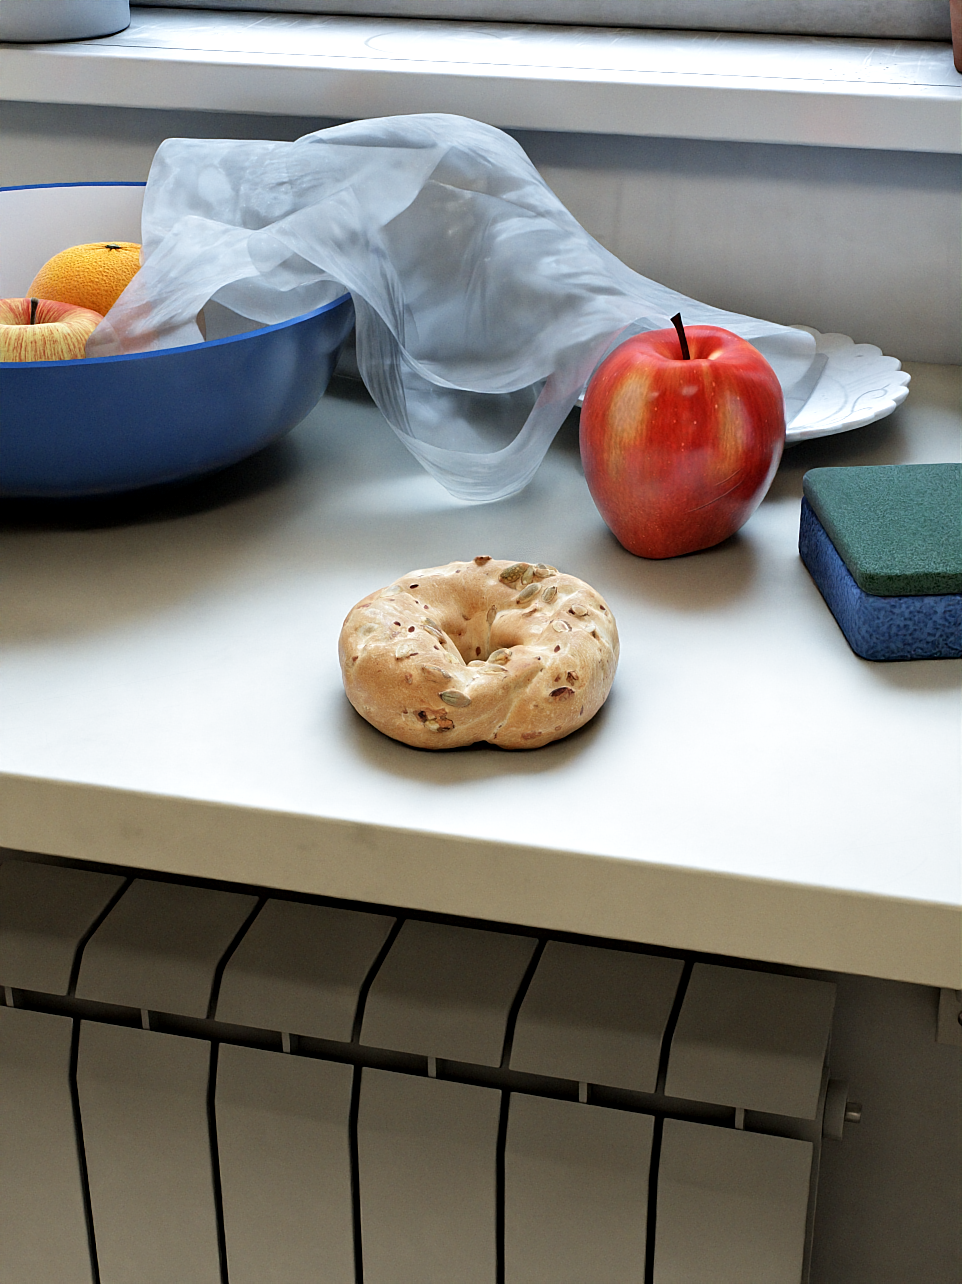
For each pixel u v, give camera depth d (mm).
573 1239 1068
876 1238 1175
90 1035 1107
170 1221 1140
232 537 765
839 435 858
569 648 625
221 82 946
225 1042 1107
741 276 948
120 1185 1137
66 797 608
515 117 917
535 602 654
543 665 619
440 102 923
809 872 560
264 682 661
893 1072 1121
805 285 942
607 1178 1044
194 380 717
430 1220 1088
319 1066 1076
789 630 694
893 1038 1112
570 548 755
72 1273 1179
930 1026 1102
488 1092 1055
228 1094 1089
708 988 1064
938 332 935
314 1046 1091
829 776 607
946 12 969
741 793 598
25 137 1011
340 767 612
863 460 833
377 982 1069
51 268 829
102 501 766
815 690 655
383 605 640
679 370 711
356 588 725
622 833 579
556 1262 1078
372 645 623
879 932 556
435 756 618
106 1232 1157
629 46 969
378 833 585
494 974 1075
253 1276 1142
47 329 753
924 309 932
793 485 809
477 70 919
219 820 597
